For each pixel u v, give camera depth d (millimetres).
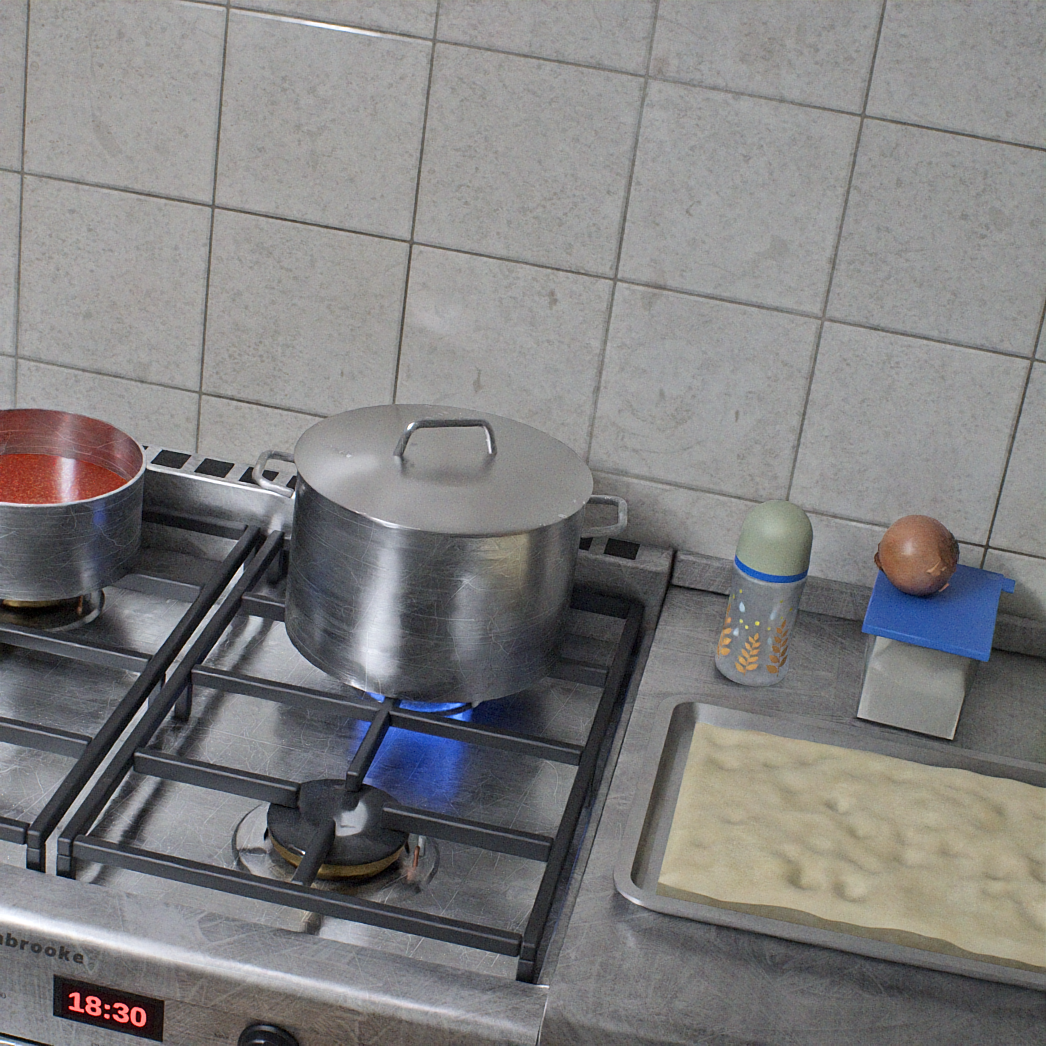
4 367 2161
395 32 1941
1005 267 1932
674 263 1988
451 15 1925
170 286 2090
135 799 1749
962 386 1988
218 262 2070
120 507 1929
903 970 1588
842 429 2028
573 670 1944
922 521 1904
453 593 1799
